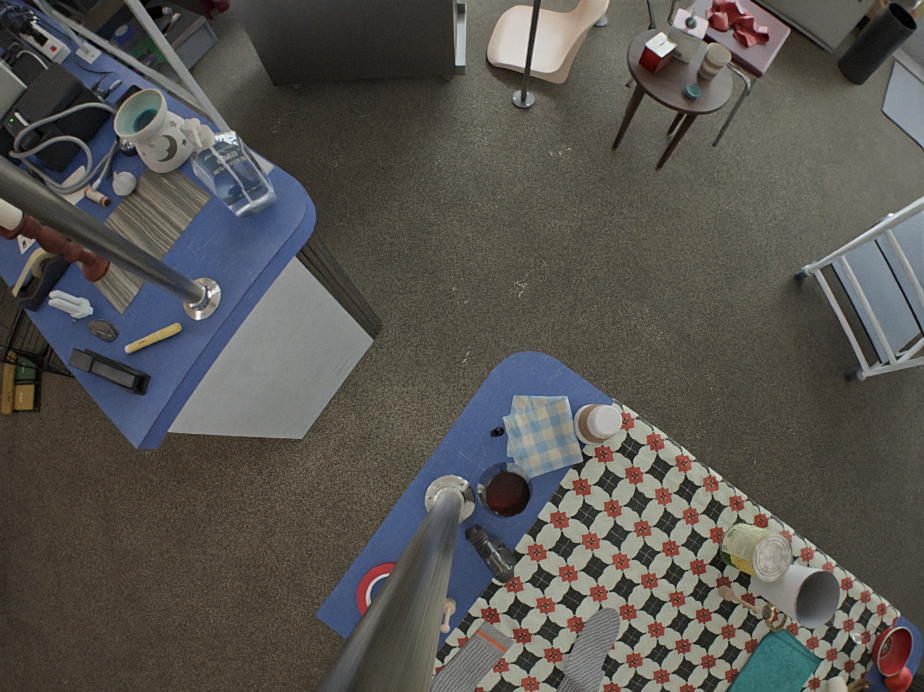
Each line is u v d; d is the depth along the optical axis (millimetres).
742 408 1669
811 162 1898
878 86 2035
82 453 1595
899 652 631
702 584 691
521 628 677
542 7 2042
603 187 1837
